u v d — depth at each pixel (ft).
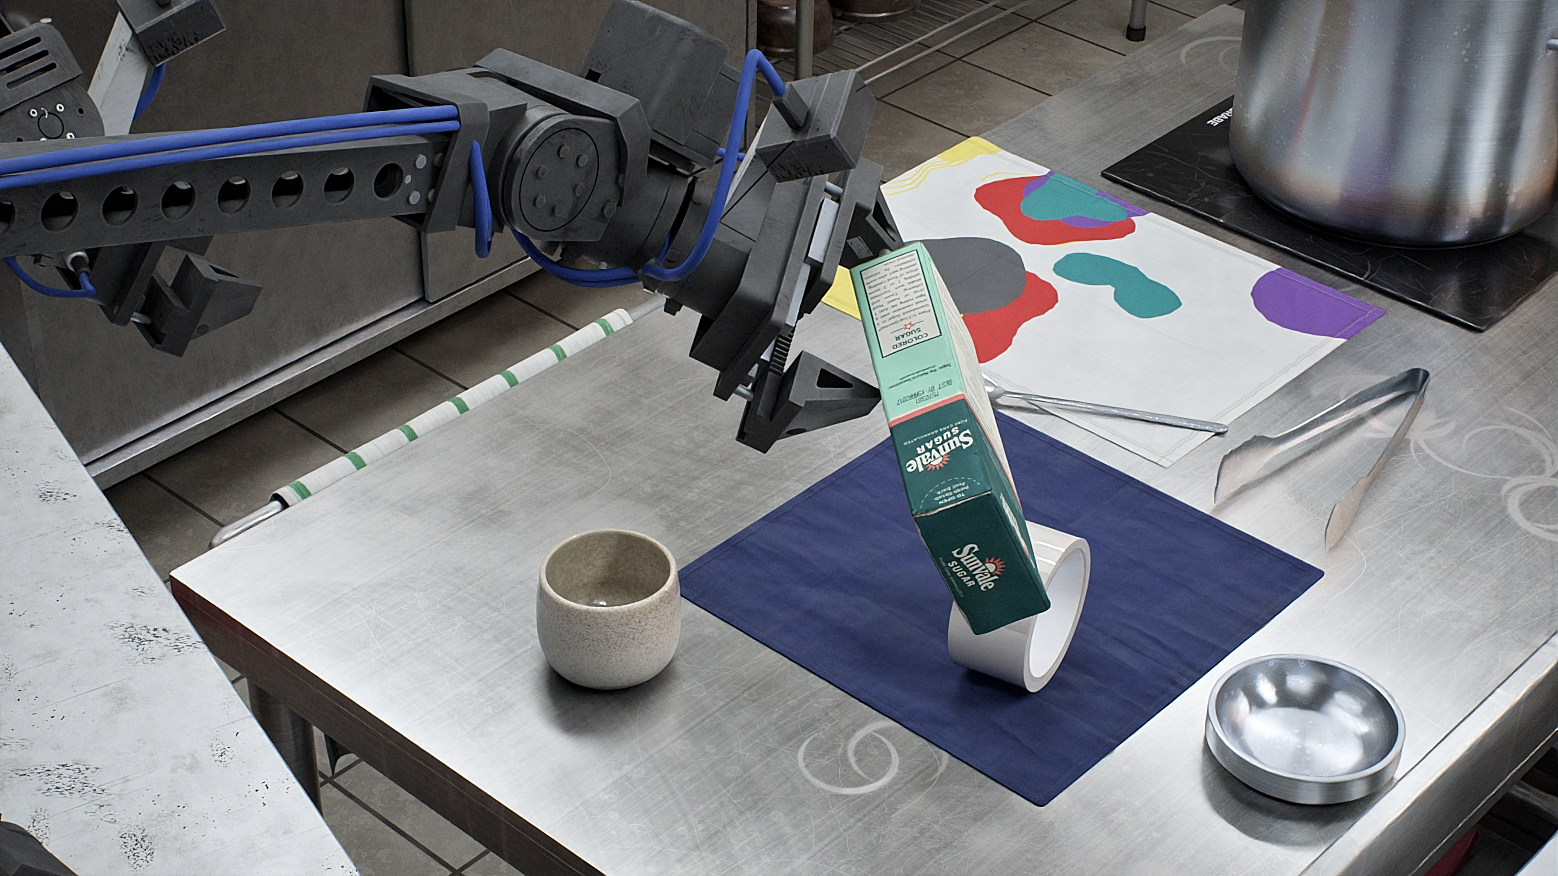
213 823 4.533
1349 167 6.196
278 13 9.254
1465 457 5.581
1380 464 5.487
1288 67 6.202
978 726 4.806
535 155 3.610
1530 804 7.776
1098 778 4.697
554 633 4.797
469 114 3.509
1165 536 5.315
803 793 4.648
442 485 5.421
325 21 9.441
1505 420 5.705
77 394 9.257
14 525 5.251
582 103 3.729
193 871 4.433
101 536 5.226
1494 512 5.413
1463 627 5.087
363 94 9.735
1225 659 4.990
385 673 4.906
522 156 3.592
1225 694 4.814
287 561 5.192
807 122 3.648
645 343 5.902
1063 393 5.757
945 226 6.375
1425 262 6.252
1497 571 5.242
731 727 4.795
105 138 3.213
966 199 6.491
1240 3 14.110
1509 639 5.058
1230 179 6.584
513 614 5.063
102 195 3.122
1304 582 5.194
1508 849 7.819
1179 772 4.715
